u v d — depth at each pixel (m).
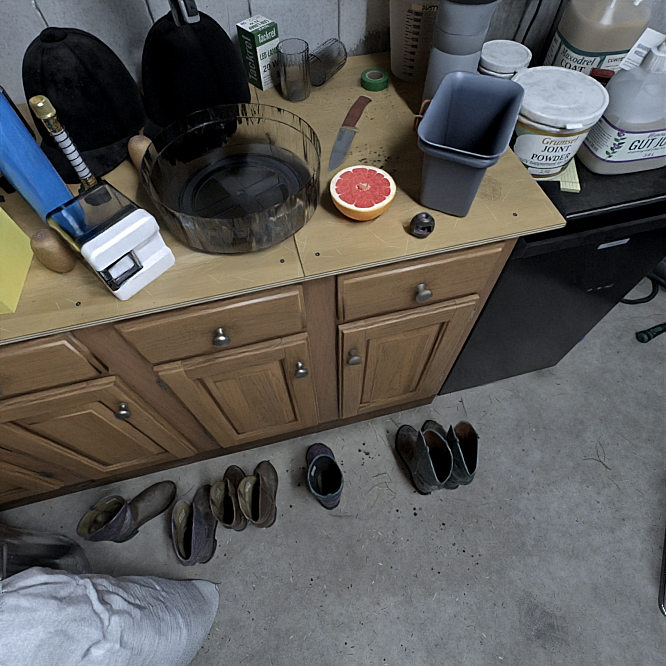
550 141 0.790
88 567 1.197
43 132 0.750
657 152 0.849
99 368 0.737
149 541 1.246
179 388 0.859
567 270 0.913
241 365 0.843
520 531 1.244
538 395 1.472
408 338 0.931
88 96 0.721
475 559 1.208
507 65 0.913
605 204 0.844
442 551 1.220
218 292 0.631
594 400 1.458
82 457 1.055
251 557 1.220
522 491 1.304
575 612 1.138
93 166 0.766
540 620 1.129
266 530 1.258
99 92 0.731
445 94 0.675
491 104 0.698
